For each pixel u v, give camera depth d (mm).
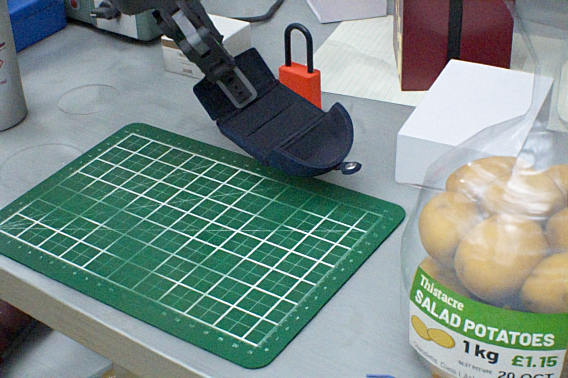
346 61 1004
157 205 786
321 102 931
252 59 830
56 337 1629
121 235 752
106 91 971
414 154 781
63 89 980
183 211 777
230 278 701
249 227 754
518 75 856
